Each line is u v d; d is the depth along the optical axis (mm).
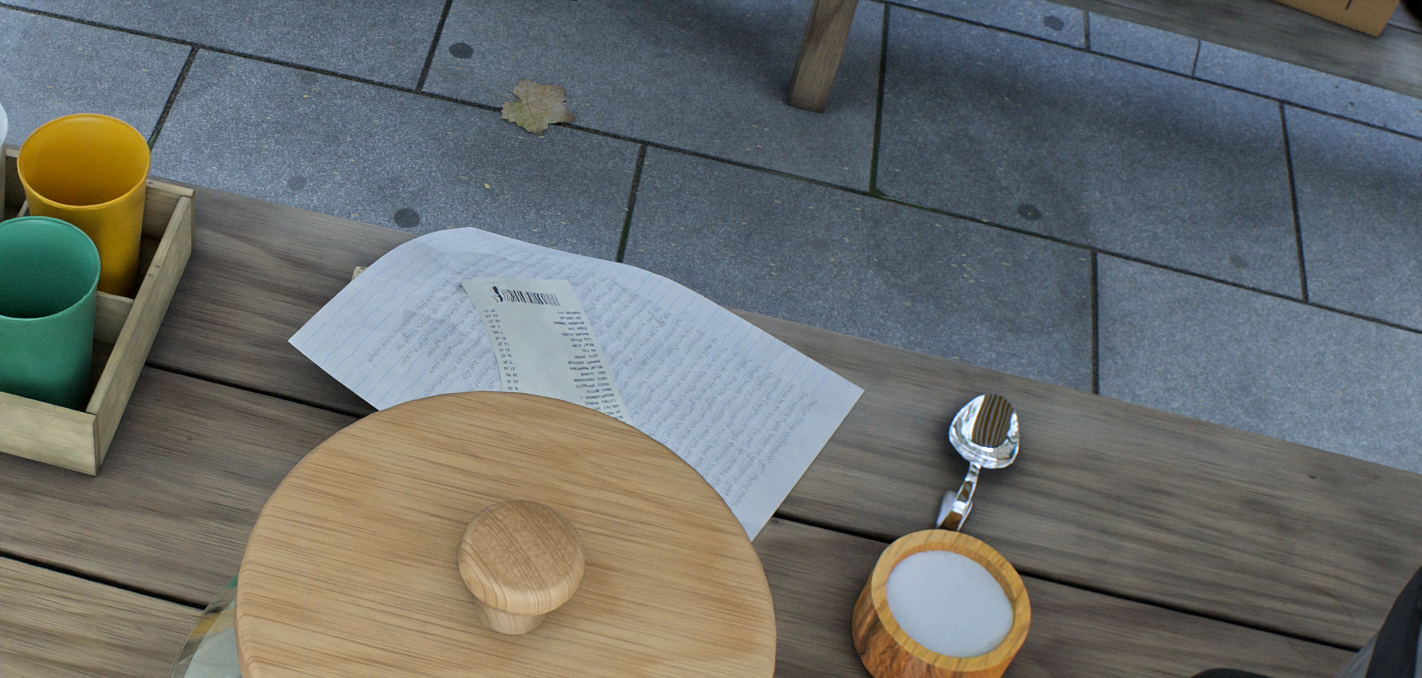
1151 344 2224
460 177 2373
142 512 1054
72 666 990
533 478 500
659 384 1119
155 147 2395
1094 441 1098
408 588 478
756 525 1056
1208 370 2198
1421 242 2353
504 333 1106
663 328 1147
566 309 1142
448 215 2331
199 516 1053
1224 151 2451
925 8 2618
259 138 2409
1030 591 1029
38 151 1100
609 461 504
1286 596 1027
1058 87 2521
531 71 2502
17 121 2420
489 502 495
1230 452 1094
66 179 1130
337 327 1103
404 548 485
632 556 485
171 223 1126
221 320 1144
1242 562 1042
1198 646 1005
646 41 2549
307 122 2430
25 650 996
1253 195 2398
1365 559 1043
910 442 1096
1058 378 2185
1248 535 1054
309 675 461
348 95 2464
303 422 1097
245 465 1076
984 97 2501
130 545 1040
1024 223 2350
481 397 517
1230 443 1099
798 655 1002
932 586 990
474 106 2459
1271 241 2344
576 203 2349
